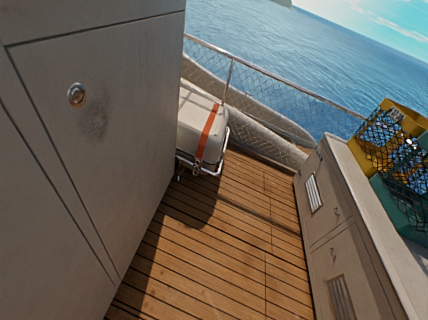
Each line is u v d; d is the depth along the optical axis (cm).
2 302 23.6
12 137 19.6
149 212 79.6
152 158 64.6
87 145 31.1
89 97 28.6
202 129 100.7
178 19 54.1
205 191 117.3
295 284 95.2
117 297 70.8
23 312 27.4
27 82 19.6
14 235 22.8
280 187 141.8
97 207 39.1
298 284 95.7
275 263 99.5
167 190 109.2
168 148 81.7
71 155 28.2
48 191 25.9
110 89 32.9
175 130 85.1
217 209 111.1
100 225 42.3
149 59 43.7
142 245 85.5
